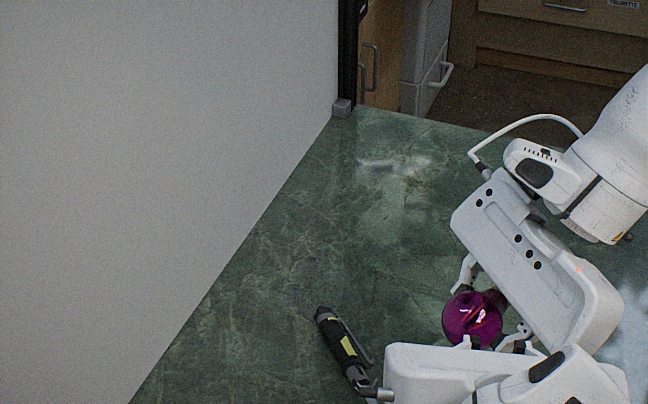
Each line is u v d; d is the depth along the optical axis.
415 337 1.303
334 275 1.401
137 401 1.217
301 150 1.622
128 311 1.152
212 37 1.191
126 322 1.154
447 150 1.653
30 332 0.962
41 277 0.956
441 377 0.725
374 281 1.391
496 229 0.898
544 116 0.954
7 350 0.932
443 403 0.731
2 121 0.839
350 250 1.445
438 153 1.646
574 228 0.832
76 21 0.908
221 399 1.219
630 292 1.374
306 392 1.227
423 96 2.953
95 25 0.940
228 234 1.397
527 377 0.674
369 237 1.469
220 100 1.258
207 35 1.177
